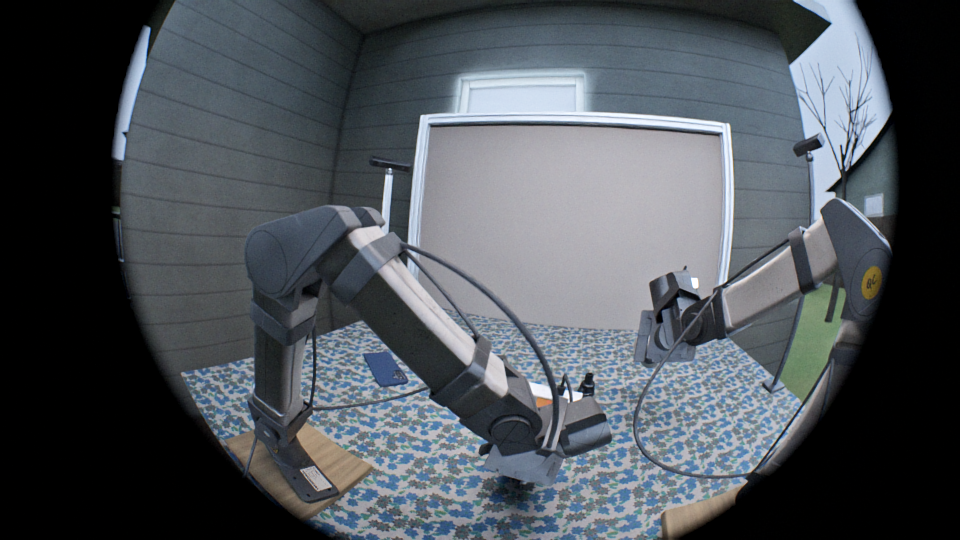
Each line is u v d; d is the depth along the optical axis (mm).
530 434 181
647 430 368
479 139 1221
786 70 1058
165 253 516
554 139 1141
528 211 1134
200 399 143
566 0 1494
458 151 1239
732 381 444
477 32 1619
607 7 1425
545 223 1112
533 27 1527
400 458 288
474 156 1217
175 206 614
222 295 849
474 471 288
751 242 1077
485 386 191
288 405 177
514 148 1178
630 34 1374
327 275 187
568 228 1088
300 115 1450
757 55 1134
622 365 688
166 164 552
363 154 1730
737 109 1168
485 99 2804
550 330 1003
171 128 563
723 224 910
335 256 189
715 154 962
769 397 296
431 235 1226
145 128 386
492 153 1199
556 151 1134
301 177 1505
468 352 207
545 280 1085
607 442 195
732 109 1178
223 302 844
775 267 183
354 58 1854
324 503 111
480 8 1641
